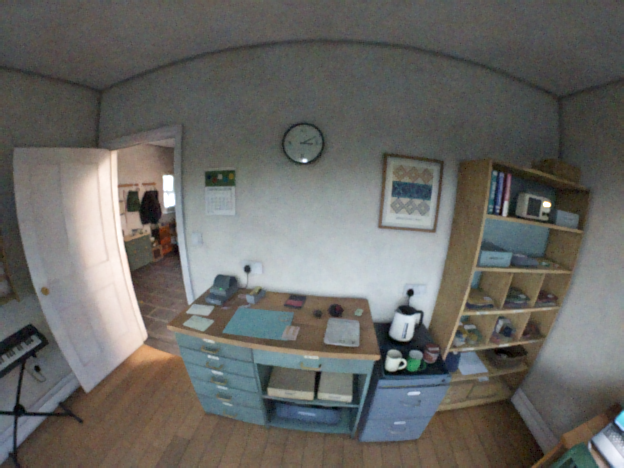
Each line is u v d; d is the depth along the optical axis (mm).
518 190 1181
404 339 1265
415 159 1217
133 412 1096
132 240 3407
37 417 570
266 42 1068
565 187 993
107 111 1234
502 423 1129
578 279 950
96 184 1278
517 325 1206
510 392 1319
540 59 686
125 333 1630
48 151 784
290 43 1078
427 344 1144
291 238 1423
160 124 1263
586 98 711
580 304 903
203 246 1487
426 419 1069
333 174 1298
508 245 1289
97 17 432
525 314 1147
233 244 1464
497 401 1351
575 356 845
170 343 1966
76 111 1004
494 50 802
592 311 794
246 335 1033
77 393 1007
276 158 1294
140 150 3608
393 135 1207
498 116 1091
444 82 1076
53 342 942
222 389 1139
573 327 926
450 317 1209
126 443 840
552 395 926
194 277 1564
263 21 851
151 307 2535
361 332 1116
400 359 1038
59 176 923
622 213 612
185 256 1502
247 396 1133
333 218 1370
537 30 496
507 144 1135
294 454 1087
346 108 1184
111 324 1475
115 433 870
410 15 732
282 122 1231
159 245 4233
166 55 1008
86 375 1095
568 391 802
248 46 1091
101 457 654
